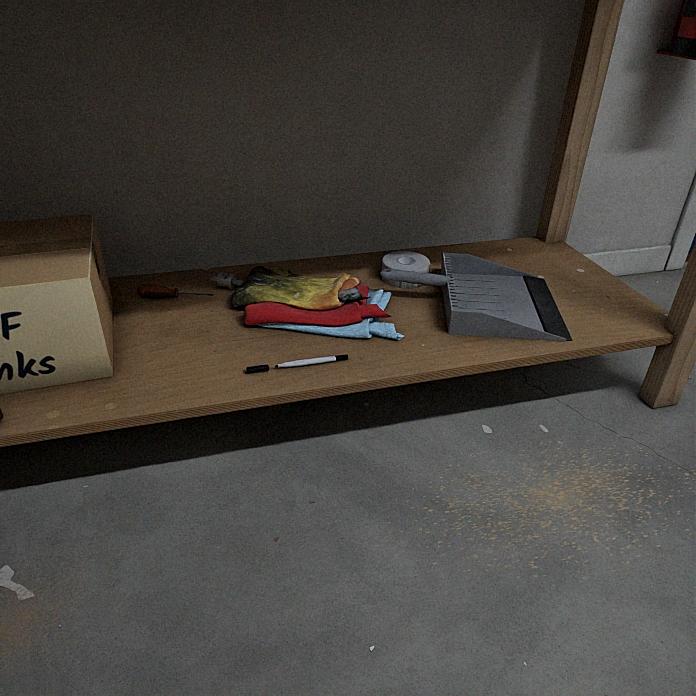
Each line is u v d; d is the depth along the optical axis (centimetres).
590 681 69.2
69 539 84.6
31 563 81.2
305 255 133.4
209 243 125.9
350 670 69.7
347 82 115.7
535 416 109.9
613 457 101.0
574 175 131.0
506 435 105.2
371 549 84.2
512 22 118.0
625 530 87.9
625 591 79.3
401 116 122.2
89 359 88.1
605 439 104.8
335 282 114.5
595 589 79.4
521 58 122.4
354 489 93.7
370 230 134.4
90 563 81.3
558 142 128.9
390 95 119.3
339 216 130.5
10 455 98.7
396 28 112.8
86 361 88.2
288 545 84.5
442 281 110.0
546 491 94.2
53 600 76.6
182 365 93.8
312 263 126.6
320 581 79.7
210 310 108.7
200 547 83.9
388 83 117.9
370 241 136.0
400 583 79.6
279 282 113.4
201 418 107.6
